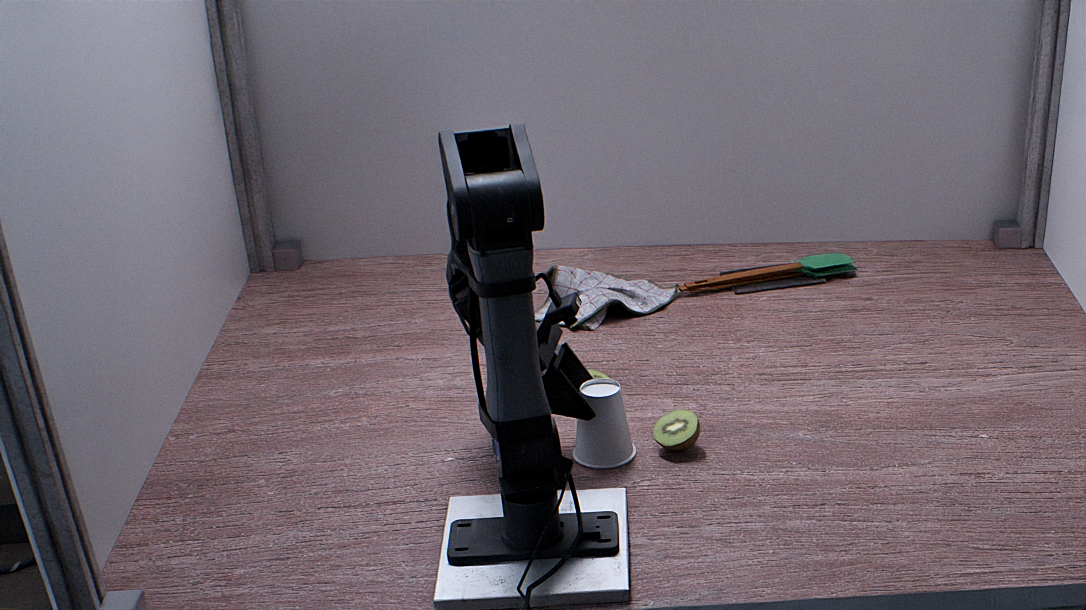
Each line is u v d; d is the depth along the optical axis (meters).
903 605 1.558
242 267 2.099
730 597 1.523
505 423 1.450
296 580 1.498
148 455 1.656
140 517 1.578
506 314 1.400
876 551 1.611
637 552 1.580
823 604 1.538
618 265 2.220
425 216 2.187
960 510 1.692
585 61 2.092
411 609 1.470
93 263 1.481
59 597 1.354
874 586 1.556
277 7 1.949
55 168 1.369
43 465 1.266
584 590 1.488
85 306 1.457
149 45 1.657
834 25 2.129
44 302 1.345
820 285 2.197
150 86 1.665
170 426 1.743
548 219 2.231
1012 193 2.351
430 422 1.788
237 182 2.053
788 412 1.860
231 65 1.949
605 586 1.496
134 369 1.613
